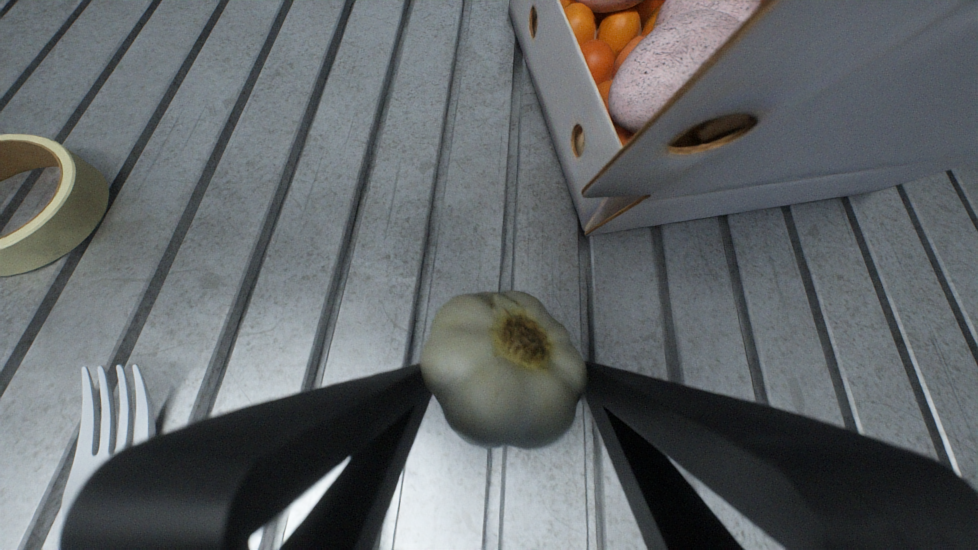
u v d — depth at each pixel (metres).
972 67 0.093
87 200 0.221
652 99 0.181
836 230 0.273
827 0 0.062
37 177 0.246
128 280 0.217
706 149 0.122
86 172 0.225
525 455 0.197
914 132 0.142
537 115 0.295
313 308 0.219
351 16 0.325
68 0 0.305
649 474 0.080
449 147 0.291
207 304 0.215
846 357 0.234
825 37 0.071
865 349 0.237
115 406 0.191
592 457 0.210
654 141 0.110
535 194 0.265
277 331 0.212
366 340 0.214
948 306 0.255
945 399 0.228
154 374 0.198
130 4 0.309
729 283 0.248
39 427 0.185
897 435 0.217
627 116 0.192
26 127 0.254
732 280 0.260
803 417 0.057
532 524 0.185
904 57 0.081
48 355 0.198
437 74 0.305
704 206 0.221
